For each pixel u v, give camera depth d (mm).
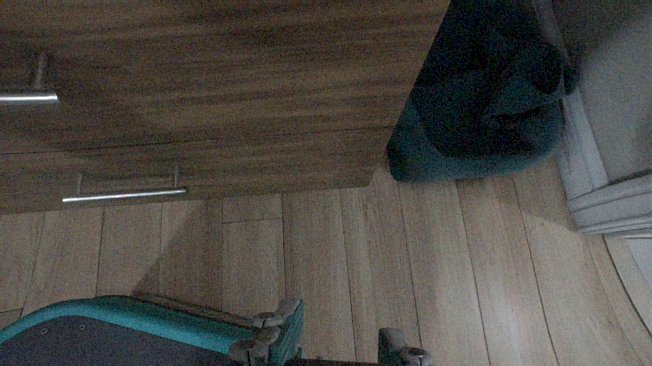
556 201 779
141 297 618
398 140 724
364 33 256
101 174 483
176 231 762
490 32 801
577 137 739
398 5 232
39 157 414
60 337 459
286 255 747
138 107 327
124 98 310
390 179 795
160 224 766
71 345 456
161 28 235
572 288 725
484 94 823
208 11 224
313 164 511
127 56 258
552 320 707
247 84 305
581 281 729
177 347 455
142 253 748
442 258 744
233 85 305
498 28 842
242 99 328
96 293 724
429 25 253
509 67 760
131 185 537
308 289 727
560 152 789
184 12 223
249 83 304
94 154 418
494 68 774
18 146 383
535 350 691
